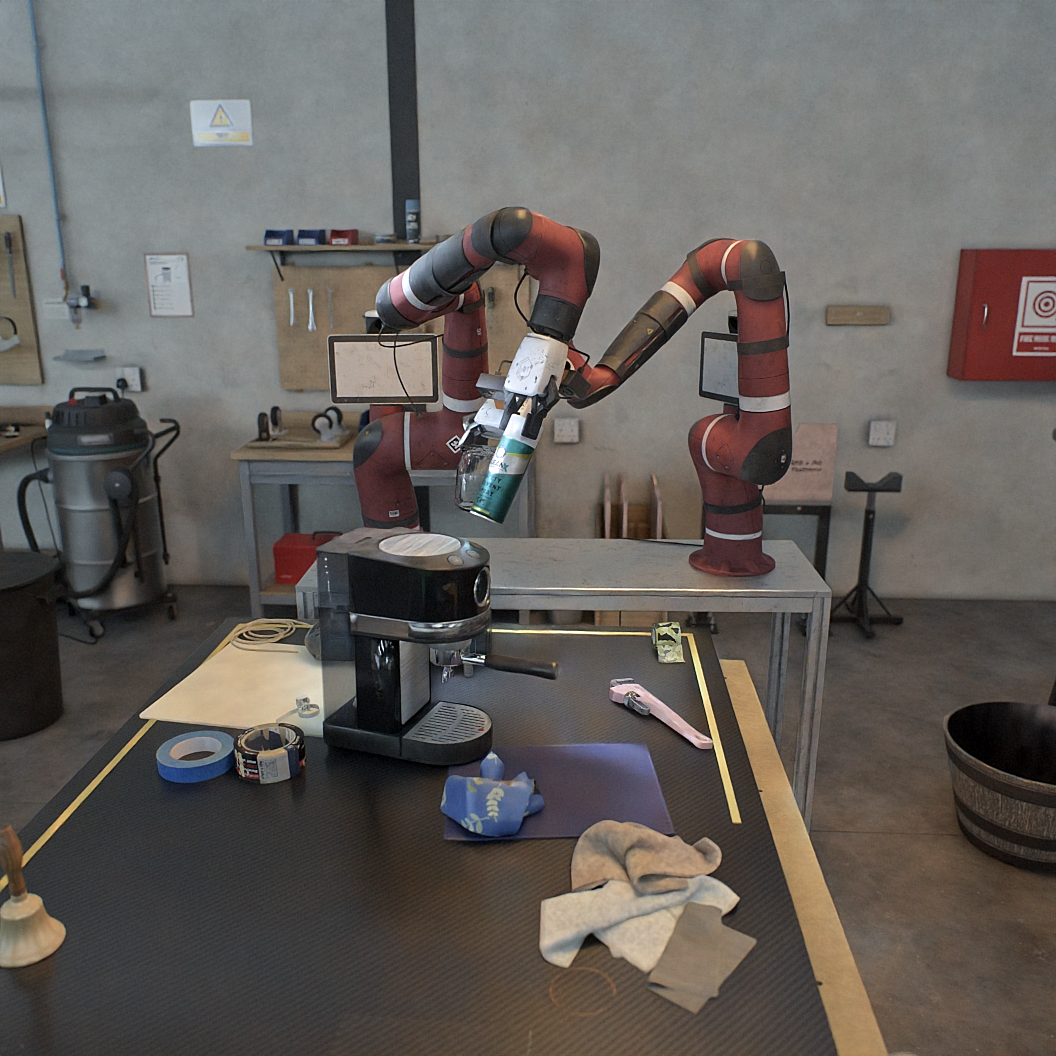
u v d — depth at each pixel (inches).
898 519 197.94
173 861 50.61
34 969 42.93
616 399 194.73
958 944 101.75
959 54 173.19
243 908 47.00
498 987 41.94
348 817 54.56
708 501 91.03
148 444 183.31
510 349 192.18
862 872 113.71
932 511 197.01
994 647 177.46
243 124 184.35
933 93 175.27
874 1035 44.22
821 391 191.67
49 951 43.83
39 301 196.58
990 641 180.17
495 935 45.14
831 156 179.40
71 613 192.57
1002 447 192.46
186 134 185.60
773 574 90.38
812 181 180.84
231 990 41.76
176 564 210.99
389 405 89.28
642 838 49.08
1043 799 108.09
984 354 179.46
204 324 195.76
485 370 82.92
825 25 173.29
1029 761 126.54
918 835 120.81
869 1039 43.99
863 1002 46.18
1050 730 125.35
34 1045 38.78
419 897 47.81
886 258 183.84
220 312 194.87
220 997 41.36
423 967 43.13
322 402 198.76
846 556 200.84
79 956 43.74
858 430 193.36
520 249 61.75
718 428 84.57
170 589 208.95
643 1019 40.16
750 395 79.03
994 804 112.54
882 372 189.87
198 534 208.69
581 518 202.19
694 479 198.32
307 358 195.28
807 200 181.84
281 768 58.05
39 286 195.71
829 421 193.23
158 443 203.48
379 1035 39.20
